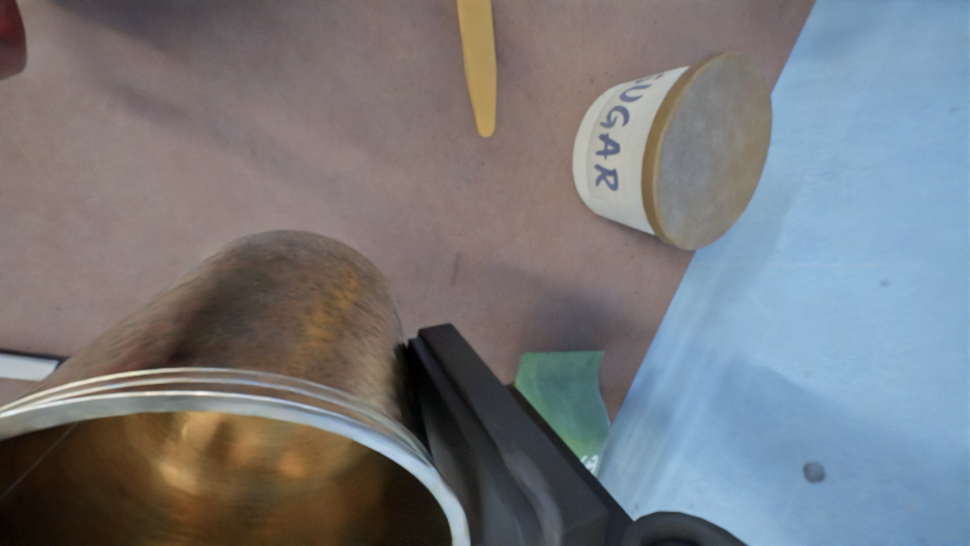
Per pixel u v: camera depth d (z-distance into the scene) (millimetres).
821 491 225
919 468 199
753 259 286
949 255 211
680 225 194
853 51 272
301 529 59
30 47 114
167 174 138
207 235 150
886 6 264
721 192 204
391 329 55
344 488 63
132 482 52
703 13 243
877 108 252
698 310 307
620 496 316
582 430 209
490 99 187
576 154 222
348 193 171
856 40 272
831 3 291
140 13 123
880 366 220
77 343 140
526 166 212
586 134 214
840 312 240
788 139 289
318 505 62
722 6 250
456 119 185
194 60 133
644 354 327
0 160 118
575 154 223
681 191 187
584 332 279
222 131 143
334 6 148
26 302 130
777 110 301
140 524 51
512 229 220
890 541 200
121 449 52
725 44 262
